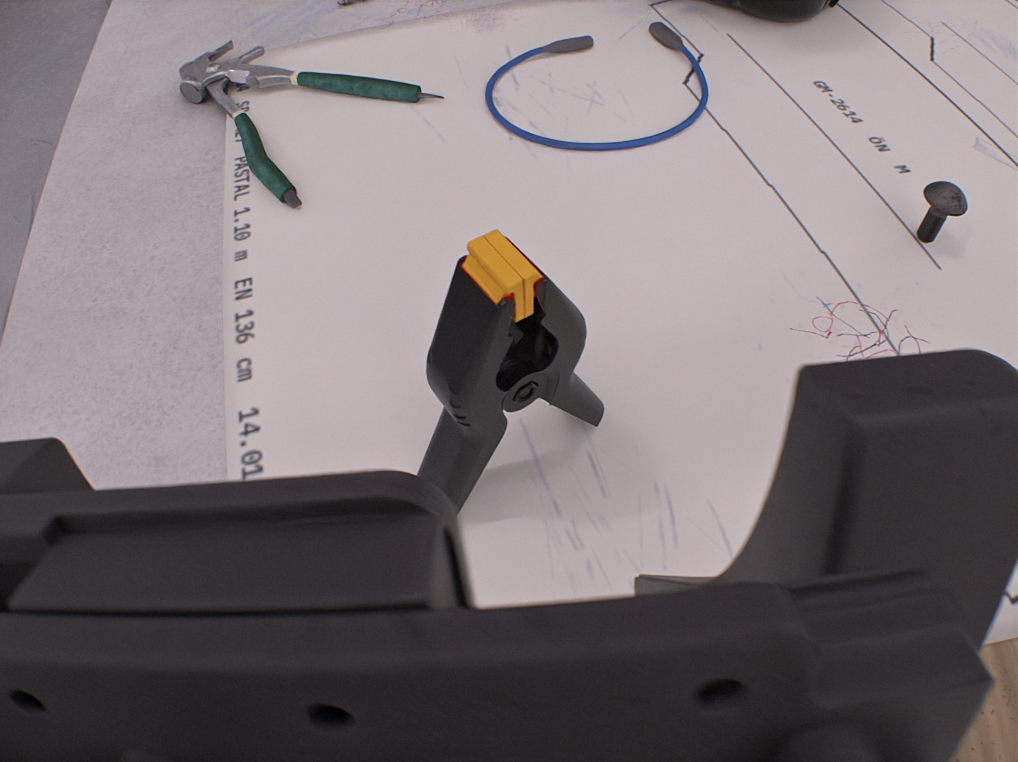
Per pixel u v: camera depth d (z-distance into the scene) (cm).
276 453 35.0
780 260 41.0
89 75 61.1
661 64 54.5
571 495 32.9
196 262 43.6
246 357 38.7
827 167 46.1
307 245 43.7
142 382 38.2
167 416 36.7
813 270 40.4
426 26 60.1
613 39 57.2
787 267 40.6
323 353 38.6
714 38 57.0
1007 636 27.1
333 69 56.6
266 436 35.6
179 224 46.0
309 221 45.1
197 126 53.1
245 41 61.4
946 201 37.7
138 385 38.1
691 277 40.5
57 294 43.0
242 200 46.9
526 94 52.4
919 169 45.9
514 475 33.6
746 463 33.3
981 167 46.1
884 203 43.8
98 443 35.9
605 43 56.8
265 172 46.3
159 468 34.8
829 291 39.4
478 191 45.8
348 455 34.7
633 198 44.7
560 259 41.8
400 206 45.4
